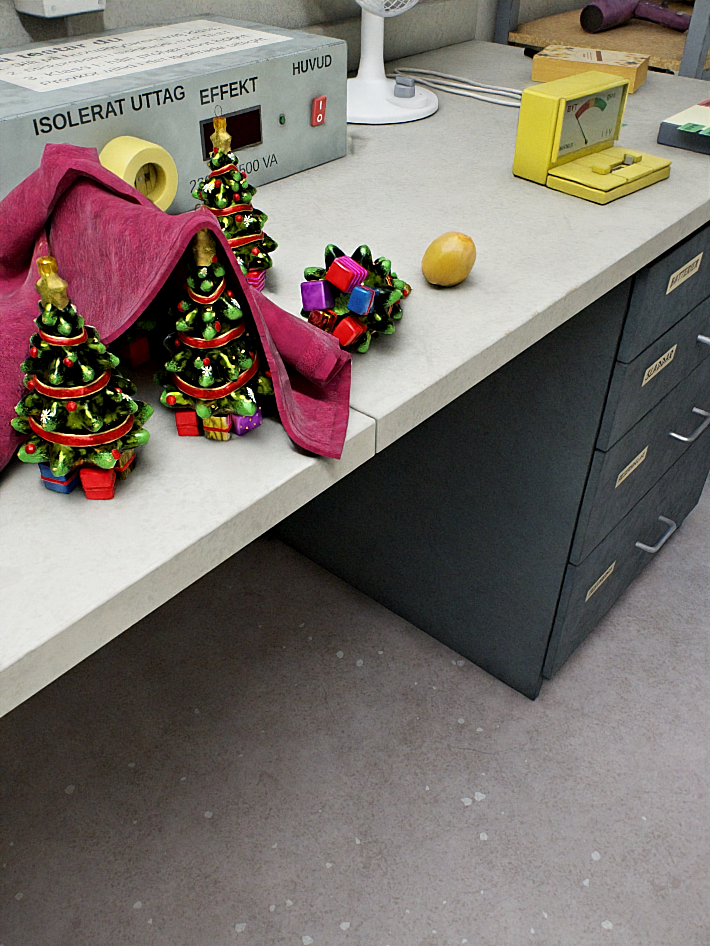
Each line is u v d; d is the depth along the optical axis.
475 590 1.476
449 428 1.331
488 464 1.311
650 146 1.171
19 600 0.480
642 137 1.204
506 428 1.251
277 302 0.779
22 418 0.540
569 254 0.875
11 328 0.565
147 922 1.203
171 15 1.207
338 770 1.399
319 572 1.765
